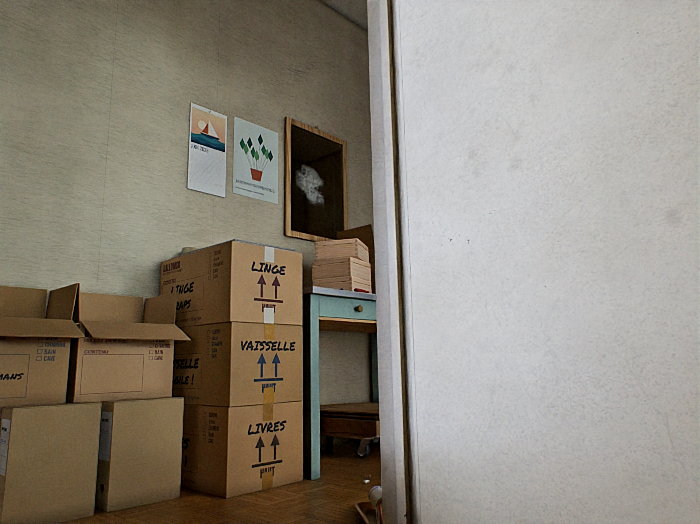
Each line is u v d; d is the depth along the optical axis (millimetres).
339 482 2026
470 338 875
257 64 2972
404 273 1058
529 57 856
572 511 724
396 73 1143
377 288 1101
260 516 1587
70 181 2139
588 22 790
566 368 753
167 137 2490
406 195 1018
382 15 1178
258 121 2916
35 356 1691
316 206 3131
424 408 927
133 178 2337
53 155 2106
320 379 2970
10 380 1631
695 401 635
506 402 814
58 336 1635
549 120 817
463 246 907
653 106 709
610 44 761
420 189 994
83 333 1806
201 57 2700
